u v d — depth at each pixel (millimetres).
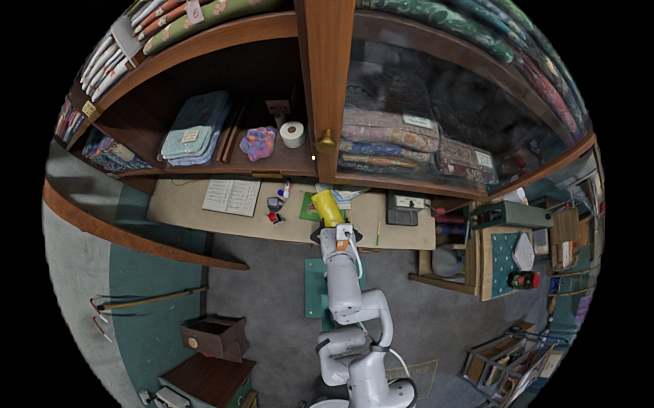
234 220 752
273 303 1408
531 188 775
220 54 321
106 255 458
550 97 69
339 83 158
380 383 252
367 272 1473
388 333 312
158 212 765
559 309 850
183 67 328
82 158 259
